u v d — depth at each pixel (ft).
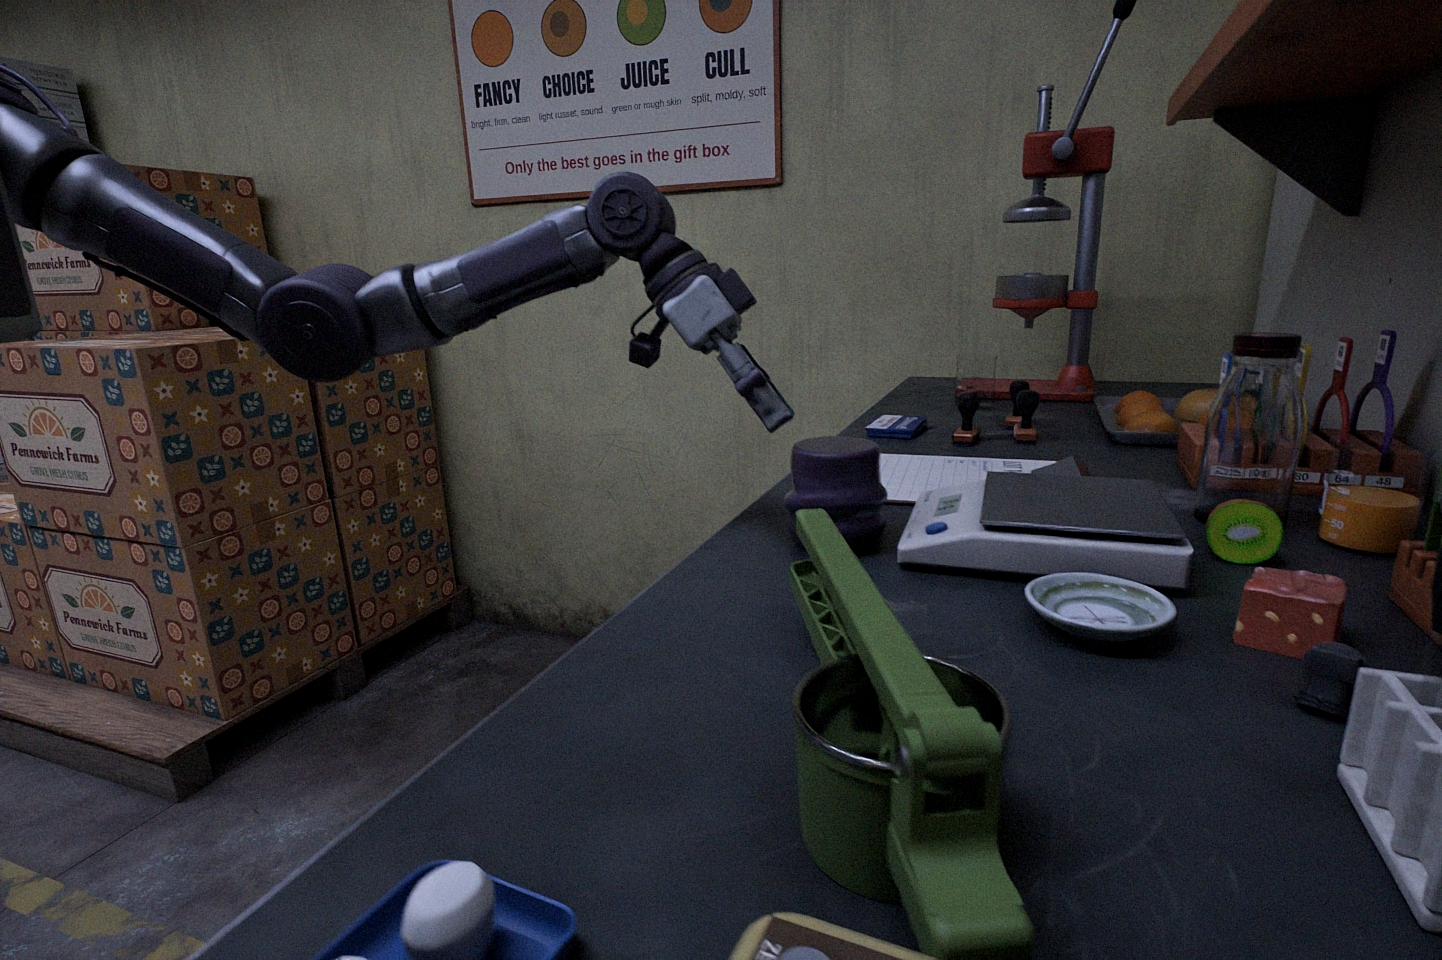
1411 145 2.976
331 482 6.934
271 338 2.304
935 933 0.818
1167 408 4.277
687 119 6.377
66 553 6.322
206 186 7.580
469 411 8.051
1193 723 1.415
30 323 2.037
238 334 2.377
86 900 4.921
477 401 7.979
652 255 2.215
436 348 7.992
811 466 2.229
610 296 7.106
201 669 6.057
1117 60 5.246
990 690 1.131
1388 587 1.964
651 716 1.486
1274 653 1.655
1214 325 5.443
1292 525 2.432
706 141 6.368
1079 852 1.115
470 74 6.988
